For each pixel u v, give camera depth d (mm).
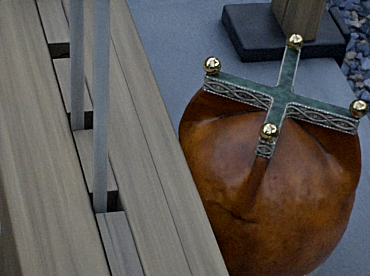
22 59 506
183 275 422
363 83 1899
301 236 481
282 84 484
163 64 655
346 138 480
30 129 472
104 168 427
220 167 480
